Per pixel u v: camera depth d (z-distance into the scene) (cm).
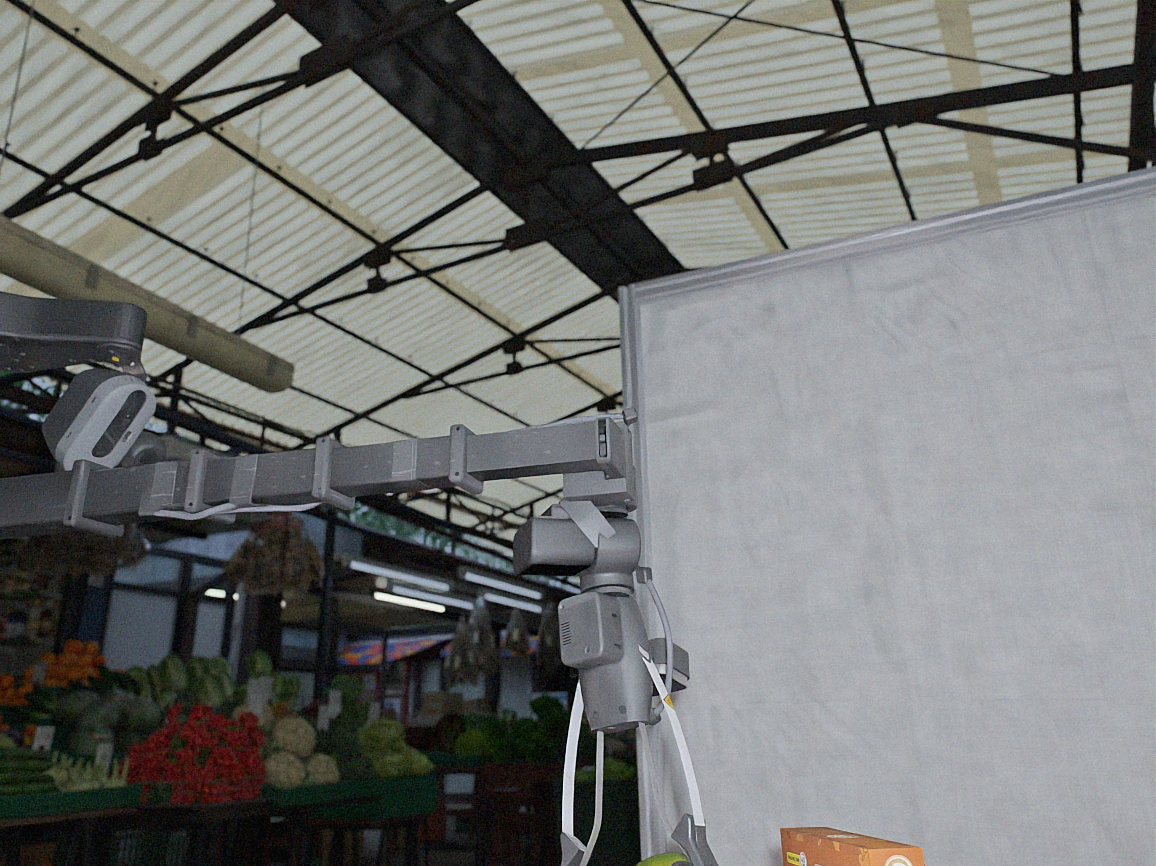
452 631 1120.2
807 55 318.0
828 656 127.3
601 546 71.6
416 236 451.6
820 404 138.7
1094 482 120.0
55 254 241.4
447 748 650.4
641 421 146.3
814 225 435.3
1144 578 114.8
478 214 445.8
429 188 422.5
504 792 586.3
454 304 511.2
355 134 384.6
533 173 405.7
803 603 130.8
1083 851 110.2
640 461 143.6
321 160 393.4
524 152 407.2
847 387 137.8
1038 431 125.0
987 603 121.2
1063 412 124.0
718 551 138.0
